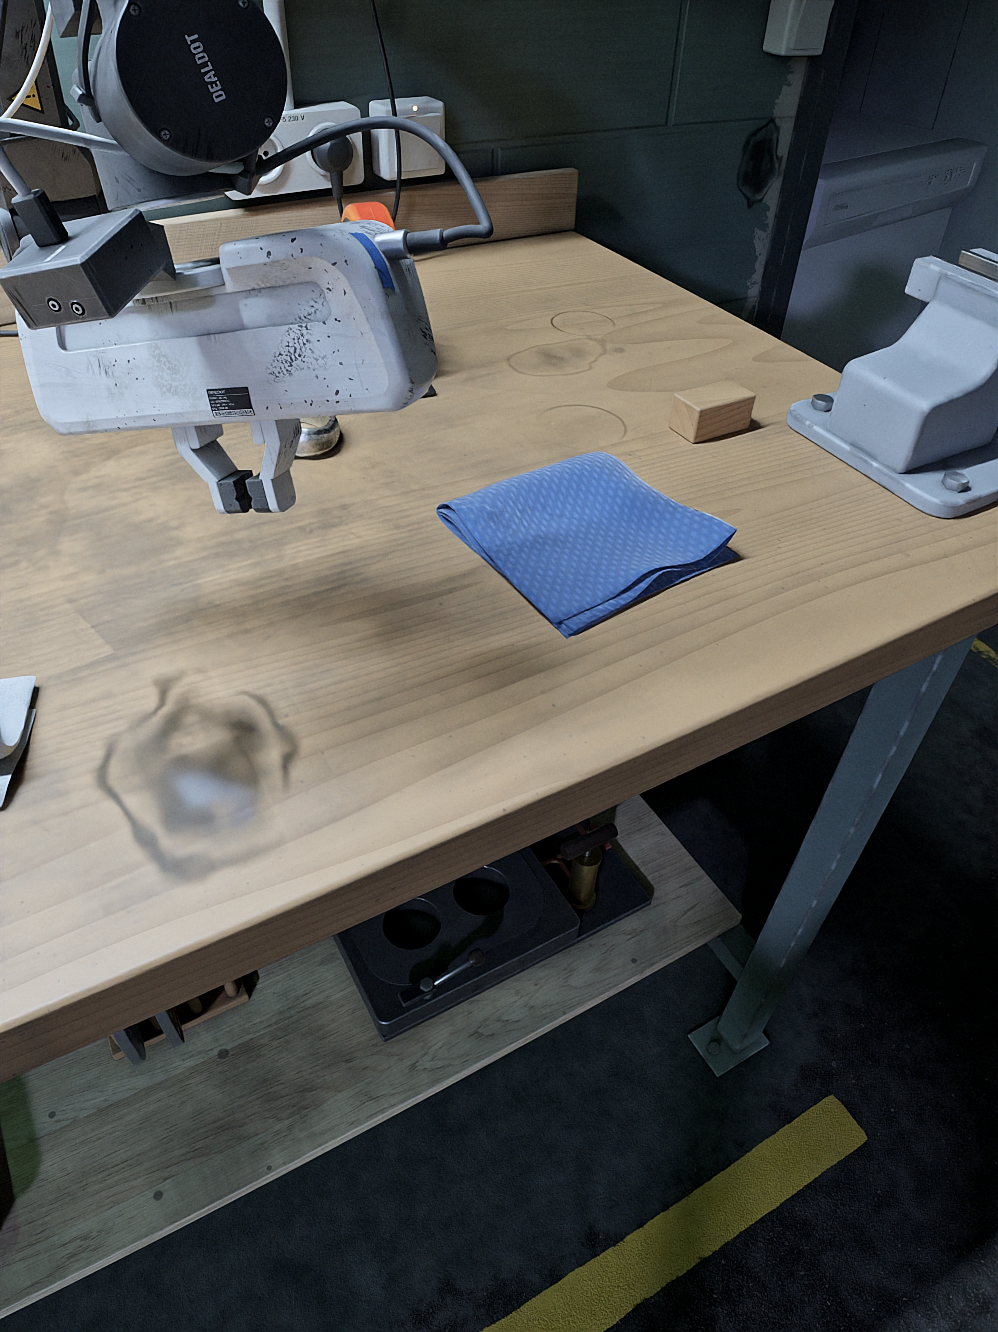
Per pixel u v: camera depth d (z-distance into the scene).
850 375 0.636
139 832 0.397
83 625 0.501
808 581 0.551
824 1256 1.034
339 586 0.534
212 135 0.287
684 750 0.465
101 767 0.424
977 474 0.631
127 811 0.405
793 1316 0.987
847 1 1.073
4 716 0.435
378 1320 0.976
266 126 0.295
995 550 0.584
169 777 0.421
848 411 0.648
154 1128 0.941
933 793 1.580
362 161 0.885
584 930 1.127
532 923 1.094
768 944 1.048
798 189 1.226
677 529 0.575
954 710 1.739
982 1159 1.118
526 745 0.444
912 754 0.799
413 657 0.489
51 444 0.652
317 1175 1.090
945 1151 1.126
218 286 0.354
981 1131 1.145
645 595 0.532
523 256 0.987
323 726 0.449
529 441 0.671
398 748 0.440
